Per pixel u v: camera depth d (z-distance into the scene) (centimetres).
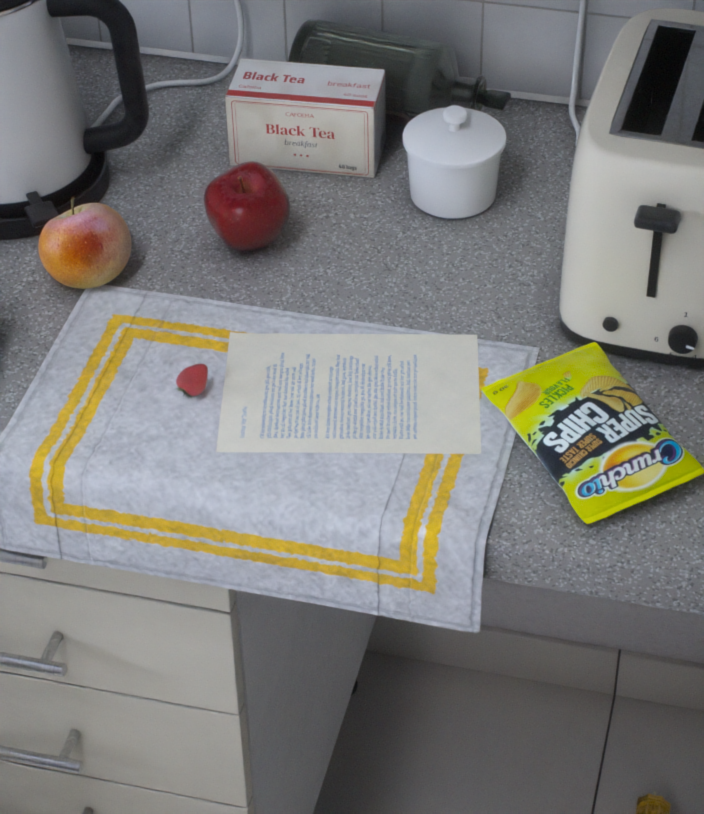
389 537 143.6
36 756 175.0
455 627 147.6
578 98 186.8
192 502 146.6
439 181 170.0
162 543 149.8
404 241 170.8
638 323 154.7
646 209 146.1
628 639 237.0
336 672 212.8
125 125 171.6
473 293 165.0
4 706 177.9
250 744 175.8
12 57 162.9
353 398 154.4
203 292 165.6
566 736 238.2
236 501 145.8
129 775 180.3
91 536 151.2
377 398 154.3
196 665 166.9
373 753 236.6
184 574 151.4
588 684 242.8
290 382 156.0
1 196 169.9
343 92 175.2
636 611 233.4
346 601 148.8
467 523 143.0
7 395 155.7
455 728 239.4
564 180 177.6
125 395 155.2
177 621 163.6
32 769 183.5
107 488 147.8
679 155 146.7
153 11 192.3
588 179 148.8
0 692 176.6
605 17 180.3
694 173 145.5
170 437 151.2
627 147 147.6
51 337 161.2
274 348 159.3
